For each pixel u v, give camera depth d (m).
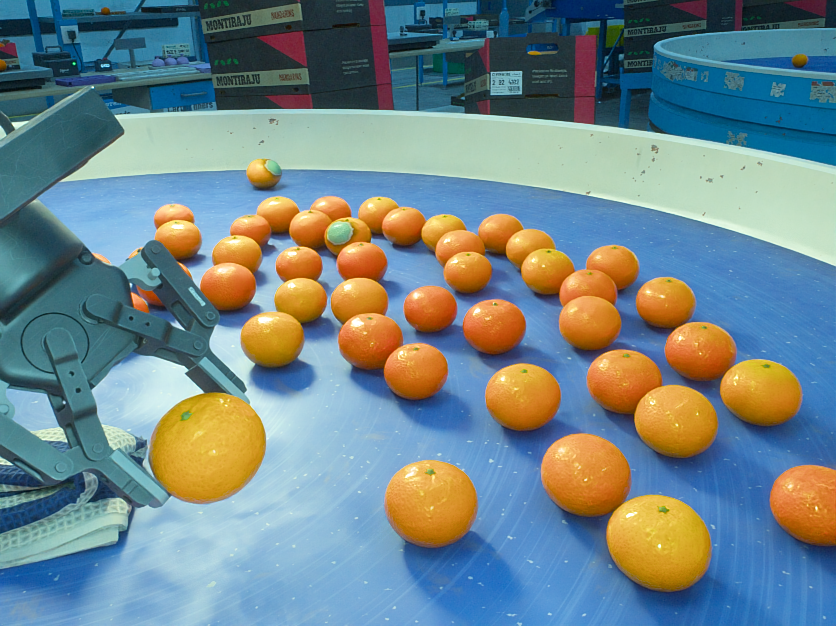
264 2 2.102
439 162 1.618
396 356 0.754
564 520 0.596
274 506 0.617
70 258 0.389
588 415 0.736
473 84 2.371
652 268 1.095
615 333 0.837
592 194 1.450
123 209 1.418
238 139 1.686
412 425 0.724
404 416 0.739
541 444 0.692
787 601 0.516
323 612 0.513
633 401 0.707
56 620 0.511
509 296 1.009
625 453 0.677
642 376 0.707
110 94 5.624
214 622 0.507
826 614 0.505
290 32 2.066
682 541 0.500
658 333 0.899
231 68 2.315
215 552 0.569
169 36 8.282
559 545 0.570
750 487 0.630
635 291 1.018
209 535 0.586
